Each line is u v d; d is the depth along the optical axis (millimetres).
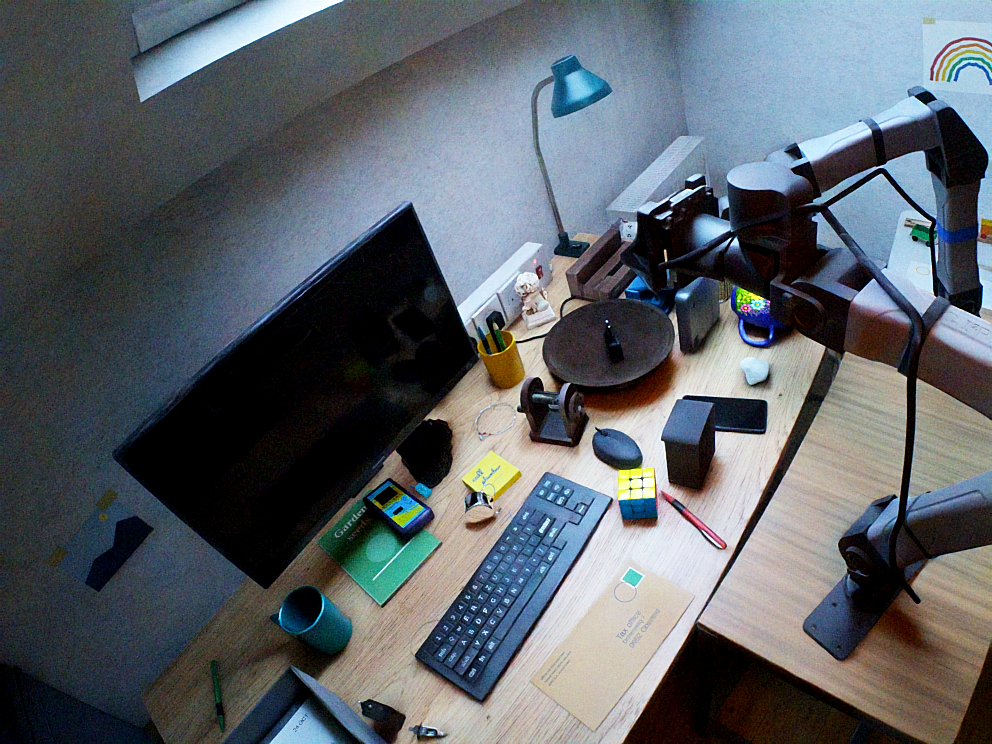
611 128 1503
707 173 1797
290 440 754
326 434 799
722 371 981
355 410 828
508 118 1191
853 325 388
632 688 657
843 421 785
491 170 1201
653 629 702
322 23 688
